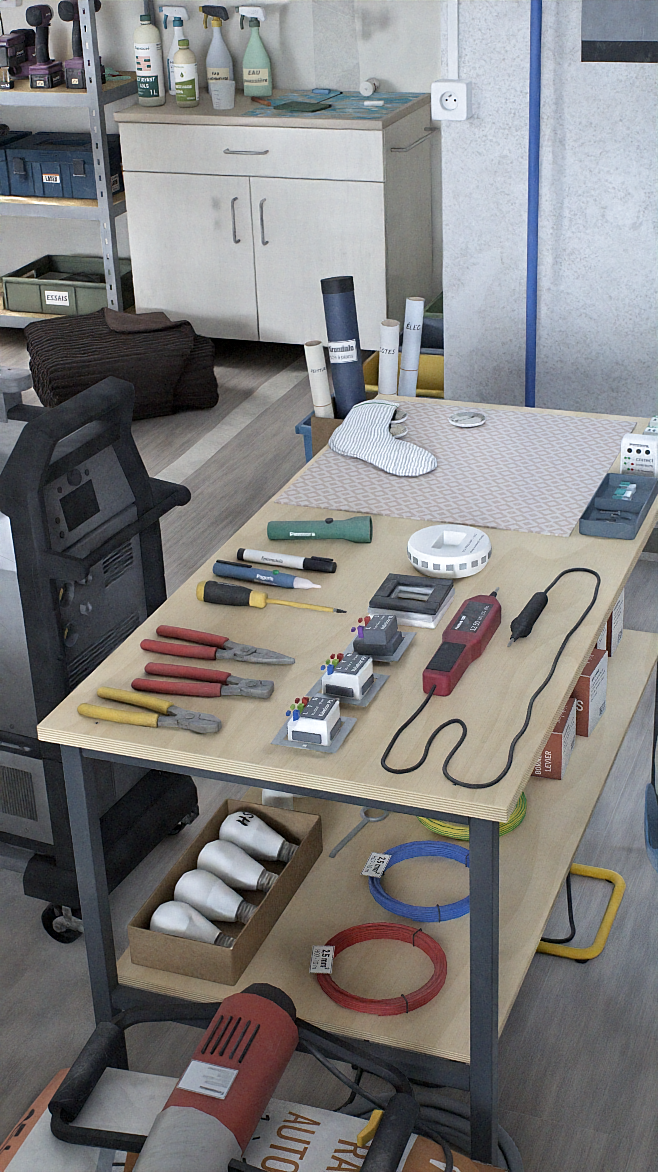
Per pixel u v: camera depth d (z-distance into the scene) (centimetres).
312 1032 168.6
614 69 346.1
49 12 515.9
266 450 464.6
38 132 559.7
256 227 505.9
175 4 534.7
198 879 200.1
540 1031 245.3
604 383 375.6
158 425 486.4
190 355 487.4
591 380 376.4
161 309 529.9
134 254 525.1
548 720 174.3
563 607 197.8
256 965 194.6
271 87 520.5
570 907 268.4
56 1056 244.6
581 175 357.8
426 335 503.0
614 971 256.9
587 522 215.1
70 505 250.9
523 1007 250.2
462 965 193.1
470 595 201.7
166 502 257.9
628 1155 222.6
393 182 493.0
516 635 188.5
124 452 260.3
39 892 265.0
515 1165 215.2
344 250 498.6
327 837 217.6
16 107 571.1
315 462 242.4
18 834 266.3
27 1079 240.5
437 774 165.7
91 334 500.6
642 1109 230.1
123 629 268.9
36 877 264.7
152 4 534.3
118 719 176.7
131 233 522.4
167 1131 154.8
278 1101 171.1
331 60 523.6
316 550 215.3
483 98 358.6
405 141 498.7
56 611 243.8
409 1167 161.2
